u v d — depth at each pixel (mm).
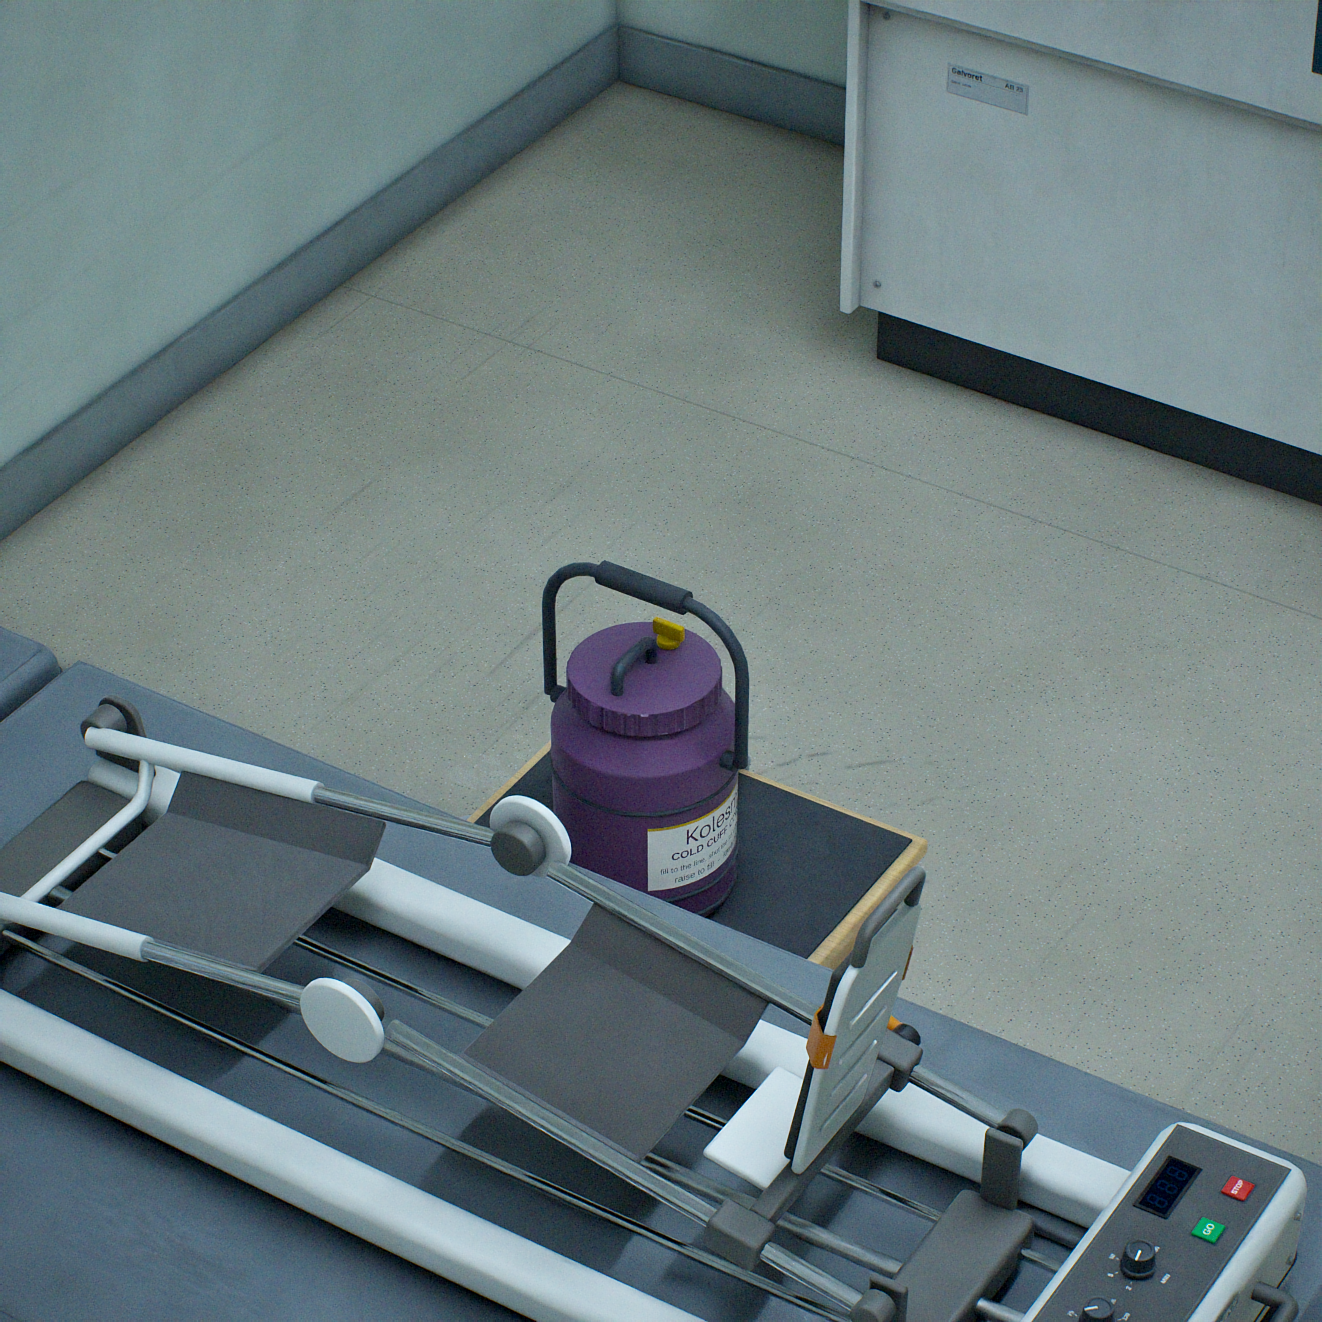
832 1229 2529
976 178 4316
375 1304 2468
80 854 2725
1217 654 4100
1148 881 3779
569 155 5044
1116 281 4282
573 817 3298
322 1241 2517
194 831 2717
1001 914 3738
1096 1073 3543
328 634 4134
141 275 4377
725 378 4571
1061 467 4408
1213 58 3993
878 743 3970
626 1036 2503
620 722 3216
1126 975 3660
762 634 4133
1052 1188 2497
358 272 4787
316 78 4565
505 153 5014
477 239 4855
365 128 4704
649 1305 2398
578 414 4505
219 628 4144
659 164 5022
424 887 2747
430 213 4894
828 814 3495
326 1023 2447
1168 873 3790
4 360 4192
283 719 4006
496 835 2582
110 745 2790
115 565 4245
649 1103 2460
